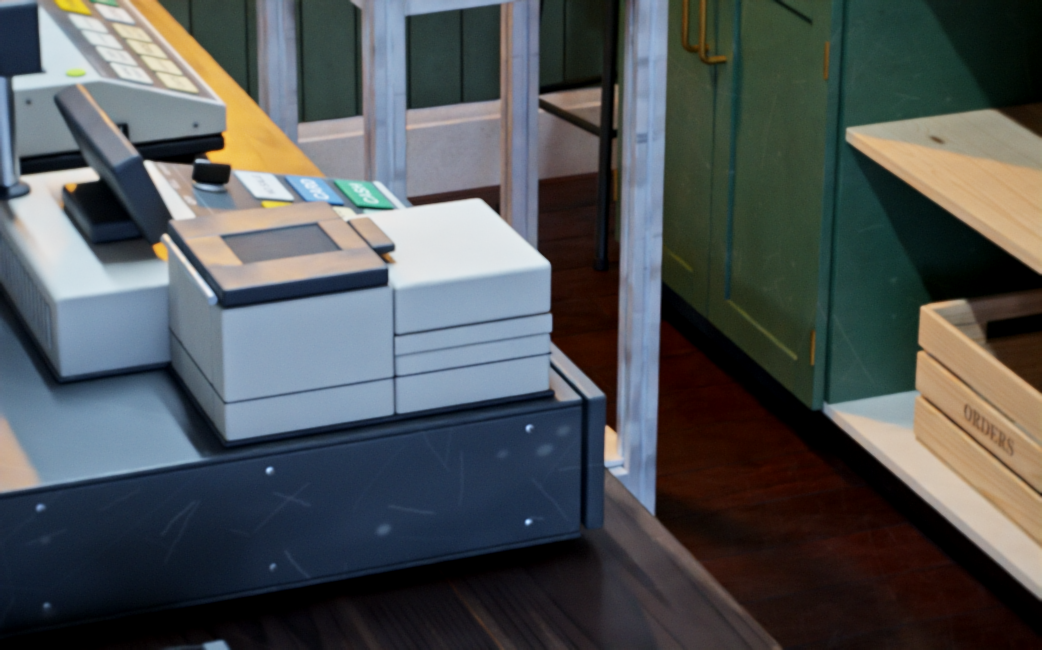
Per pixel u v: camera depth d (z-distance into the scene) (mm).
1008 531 3868
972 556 3994
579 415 2017
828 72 4032
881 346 4215
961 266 4216
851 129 4053
